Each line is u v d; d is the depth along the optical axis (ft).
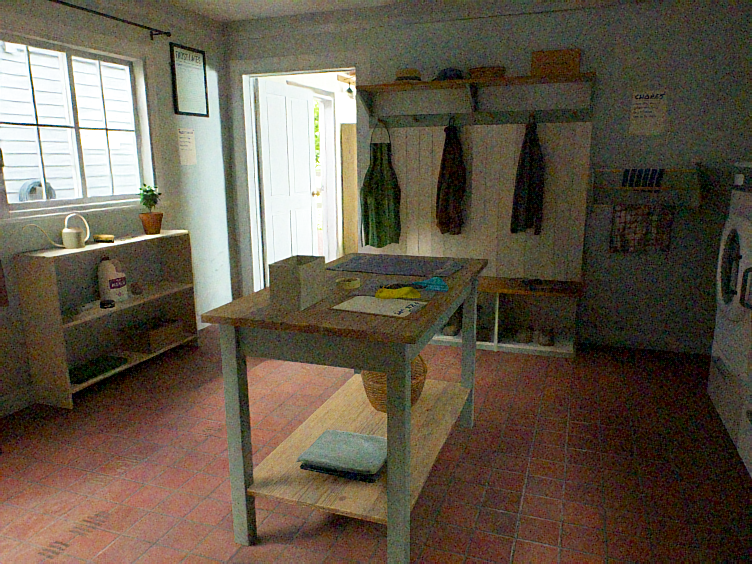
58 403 10.548
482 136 13.671
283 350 6.036
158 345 12.607
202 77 14.740
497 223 13.975
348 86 23.714
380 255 9.628
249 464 6.586
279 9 14.163
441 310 6.245
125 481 8.082
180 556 6.537
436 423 8.154
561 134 13.065
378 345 5.641
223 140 15.819
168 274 13.747
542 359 12.789
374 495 6.423
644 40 12.170
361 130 14.676
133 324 13.053
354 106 24.458
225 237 16.209
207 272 15.529
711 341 12.898
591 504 7.435
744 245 8.416
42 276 10.015
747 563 6.330
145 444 9.133
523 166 13.094
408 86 13.209
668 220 11.738
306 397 10.876
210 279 15.676
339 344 5.790
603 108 12.706
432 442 7.609
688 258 12.745
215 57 15.243
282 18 14.819
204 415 10.152
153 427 9.714
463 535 6.850
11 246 10.129
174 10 13.644
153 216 12.499
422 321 5.698
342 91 23.175
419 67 13.889
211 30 14.915
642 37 12.172
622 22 12.240
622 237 12.093
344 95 23.389
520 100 13.260
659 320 13.217
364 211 14.848
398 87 13.374
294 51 14.893
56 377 10.423
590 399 10.654
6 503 7.589
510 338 13.660
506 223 13.901
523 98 13.229
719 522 7.043
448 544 6.693
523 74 13.123
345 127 23.134
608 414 10.026
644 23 12.107
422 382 8.612
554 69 12.080
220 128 15.654
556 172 13.271
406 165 14.456
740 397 8.572
